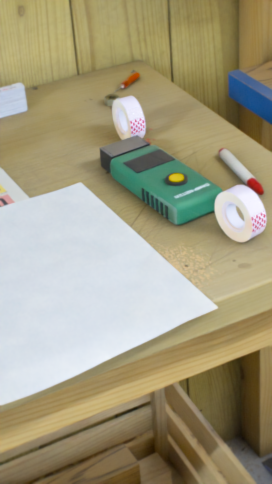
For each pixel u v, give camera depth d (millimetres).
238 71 1290
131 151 1006
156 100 1173
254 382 1684
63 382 765
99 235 904
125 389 847
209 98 1391
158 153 987
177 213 897
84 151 1065
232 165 990
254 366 1662
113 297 814
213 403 1739
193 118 1120
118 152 1001
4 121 1150
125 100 1051
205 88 1378
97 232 909
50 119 1146
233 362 1709
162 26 1293
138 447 1458
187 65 1343
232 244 876
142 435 1544
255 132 1397
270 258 852
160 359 849
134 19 1267
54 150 1072
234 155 1031
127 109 1043
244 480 1201
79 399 826
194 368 877
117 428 1415
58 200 969
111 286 829
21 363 746
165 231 904
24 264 869
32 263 870
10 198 977
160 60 1318
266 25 1288
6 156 1067
